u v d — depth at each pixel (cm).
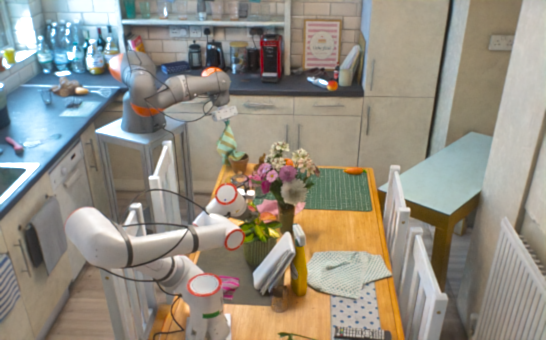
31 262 255.1
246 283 207.8
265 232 209.5
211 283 173.9
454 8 333.0
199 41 408.0
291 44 406.2
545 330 180.4
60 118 317.3
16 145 274.1
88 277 326.1
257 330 185.6
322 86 372.6
